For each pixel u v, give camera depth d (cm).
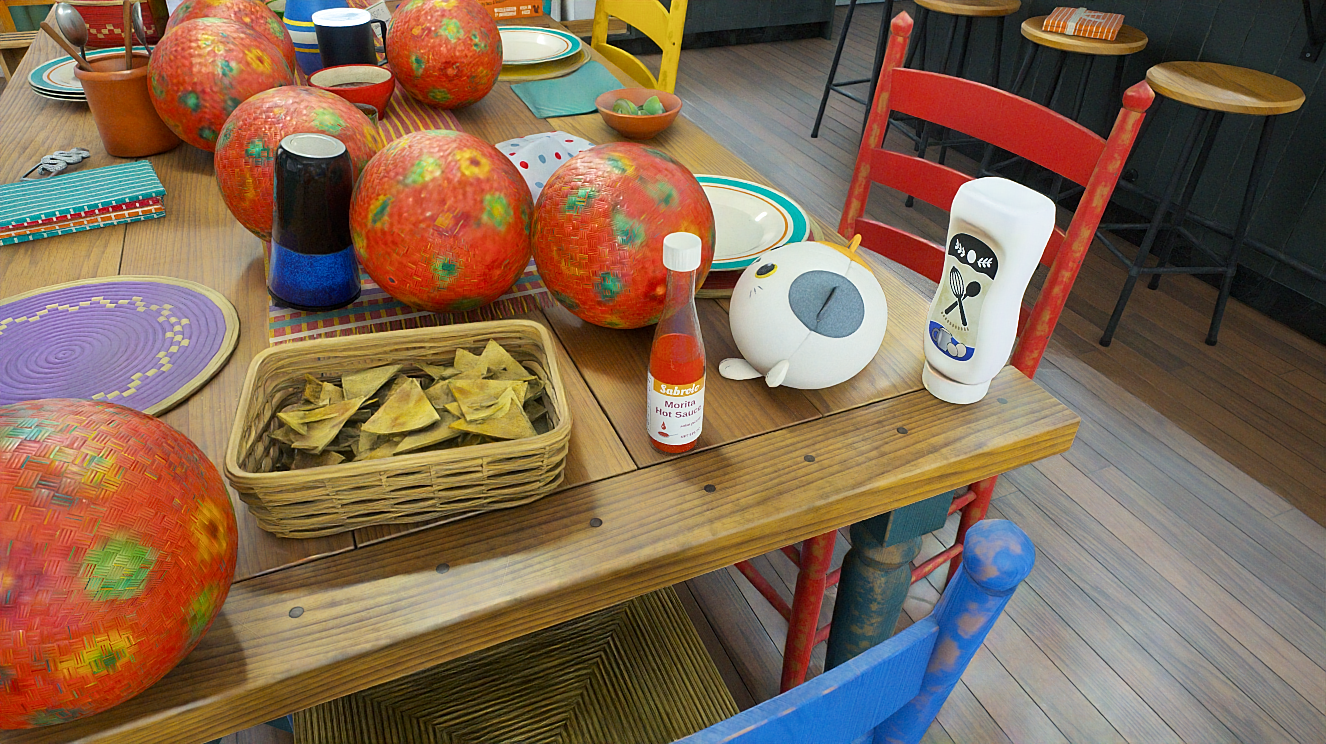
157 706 49.4
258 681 50.9
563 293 76.9
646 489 65.4
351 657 52.8
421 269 75.5
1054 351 218.1
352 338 69.1
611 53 178.6
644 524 62.4
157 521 43.5
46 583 39.6
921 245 133.5
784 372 70.4
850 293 69.5
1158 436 190.8
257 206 84.9
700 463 68.0
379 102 126.6
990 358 71.0
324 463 61.8
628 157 74.7
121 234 97.4
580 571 58.6
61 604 40.0
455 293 77.9
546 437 59.6
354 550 59.6
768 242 95.4
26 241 95.4
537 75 149.7
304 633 53.8
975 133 123.0
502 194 77.0
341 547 59.7
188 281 88.0
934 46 332.2
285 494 56.7
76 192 99.3
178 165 114.1
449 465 58.5
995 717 132.5
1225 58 231.7
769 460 68.6
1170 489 176.6
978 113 121.5
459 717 81.2
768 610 148.2
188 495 45.7
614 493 64.9
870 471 67.8
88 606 40.7
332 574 57.7
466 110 135.3
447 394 66.3
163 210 100.7
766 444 70.2
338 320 83.4
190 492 46.0
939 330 73.8
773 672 138.0
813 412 73.9
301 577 57.4
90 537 41.0
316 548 59.6
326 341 68.7
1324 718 134.0
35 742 47.4
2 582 38.9
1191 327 229.7
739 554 64.0
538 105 136.8
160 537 43.4
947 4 256.6
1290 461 185.0
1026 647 143.4
